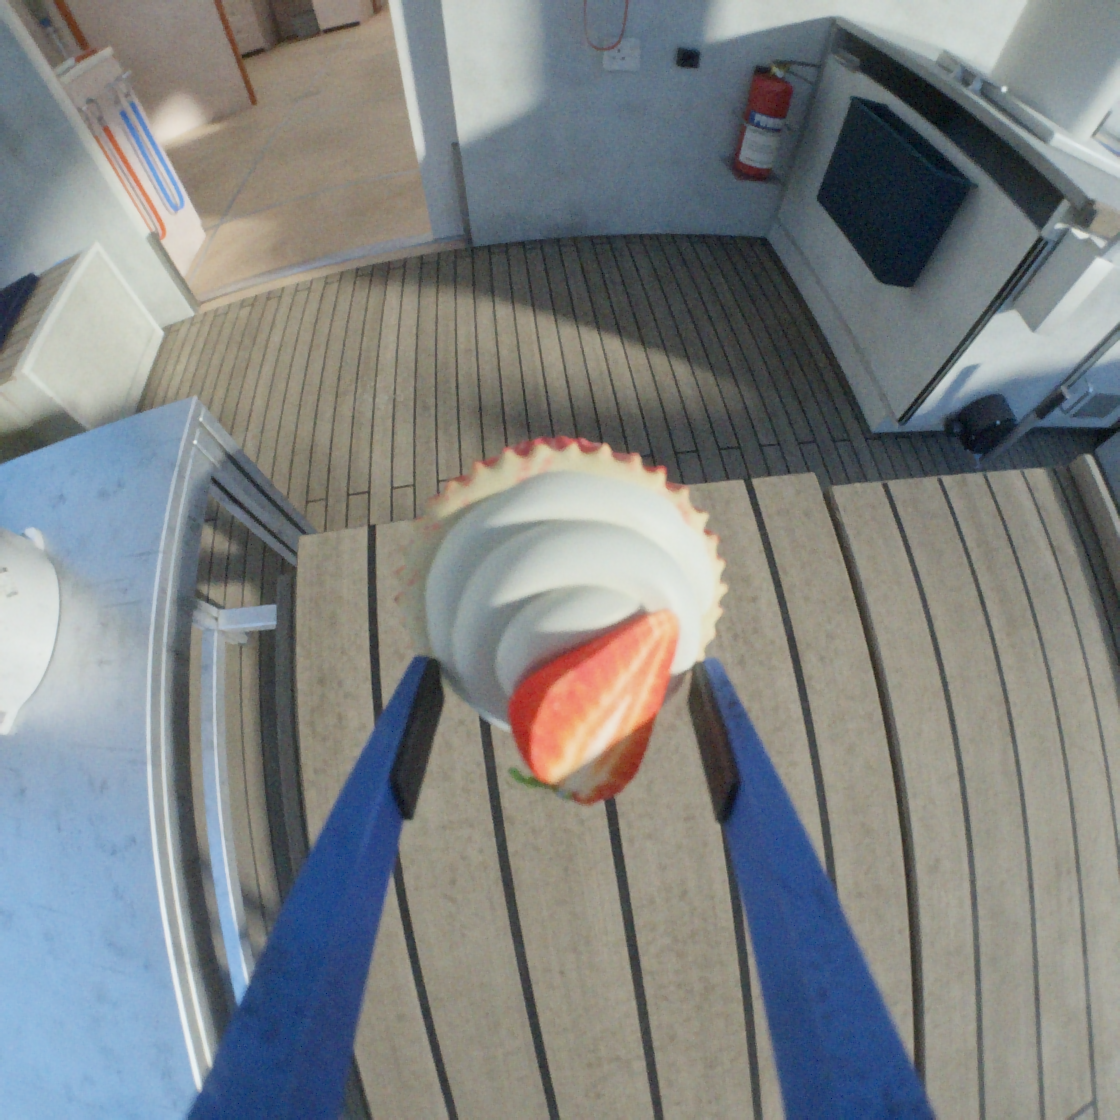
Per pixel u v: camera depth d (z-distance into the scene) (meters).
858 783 0.226
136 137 0.957
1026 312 0.639
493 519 0.092
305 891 0.052
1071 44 0.381
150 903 0.217
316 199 1.600
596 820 0.222
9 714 0.246
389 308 1.328
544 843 0.218
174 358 1.292
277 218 1.564
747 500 0.284
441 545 0.098
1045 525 0.287
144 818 0.240
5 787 0.230
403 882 0.208
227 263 1.468
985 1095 0.140
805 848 0.060
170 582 0.322
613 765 0.082
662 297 1.348
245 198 1.661
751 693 0.245
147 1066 0.166
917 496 0.289
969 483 0.296
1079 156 0.487
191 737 0.892
